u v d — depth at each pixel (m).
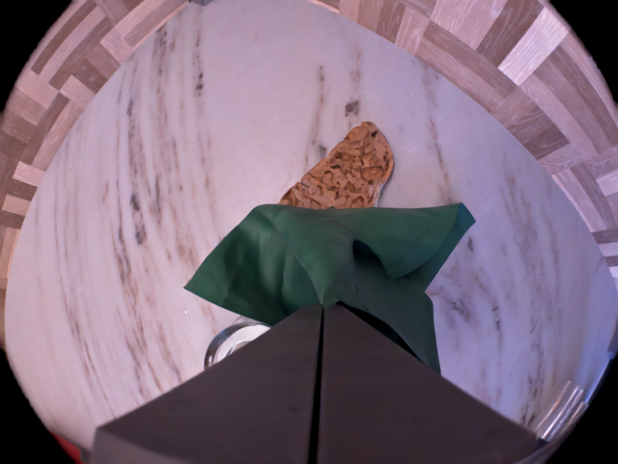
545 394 0.211
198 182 0.253
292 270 0.220
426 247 0.195
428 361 0.154
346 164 0.236
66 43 0.170
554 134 0.197
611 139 0.123
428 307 0.203
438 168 0.247
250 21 0.276
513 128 0.241
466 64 0.221
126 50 0.268
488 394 0.218
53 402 0.226
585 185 0.199
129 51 0.274
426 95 0.257
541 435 0.172
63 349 0.237
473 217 0.234
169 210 0.251
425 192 0.245
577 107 0.146
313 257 0.136
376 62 0.263
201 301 0.240
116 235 0.250
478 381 0.221
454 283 0.234
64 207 0.257
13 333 0.240
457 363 0.225
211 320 0.237
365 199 0.229
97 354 0.236
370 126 0.236
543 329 0.223
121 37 0.244
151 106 0.266
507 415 0.213
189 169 0.255
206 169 0.254
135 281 0.244
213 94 0.264
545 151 0.225
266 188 0.250
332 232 0.160
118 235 0.250
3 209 0.204
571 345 0.217
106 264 0.247
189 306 0.240
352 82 0.260
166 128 0.262
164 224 0.249
